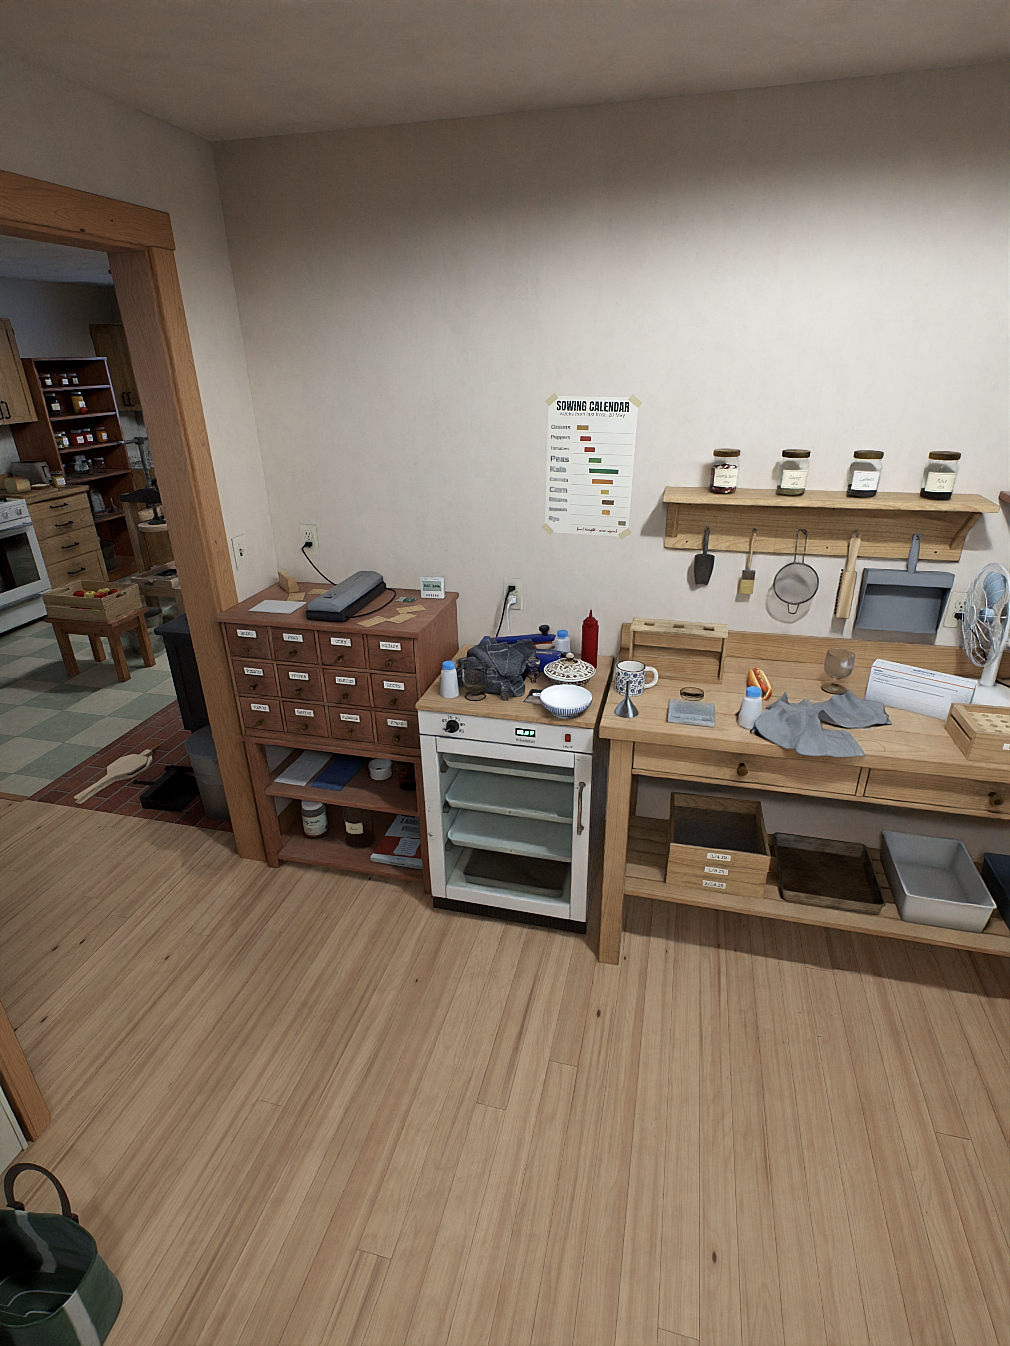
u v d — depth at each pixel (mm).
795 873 2305
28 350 5782
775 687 2130
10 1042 1716
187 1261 1570
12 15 1347
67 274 5415
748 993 2193
